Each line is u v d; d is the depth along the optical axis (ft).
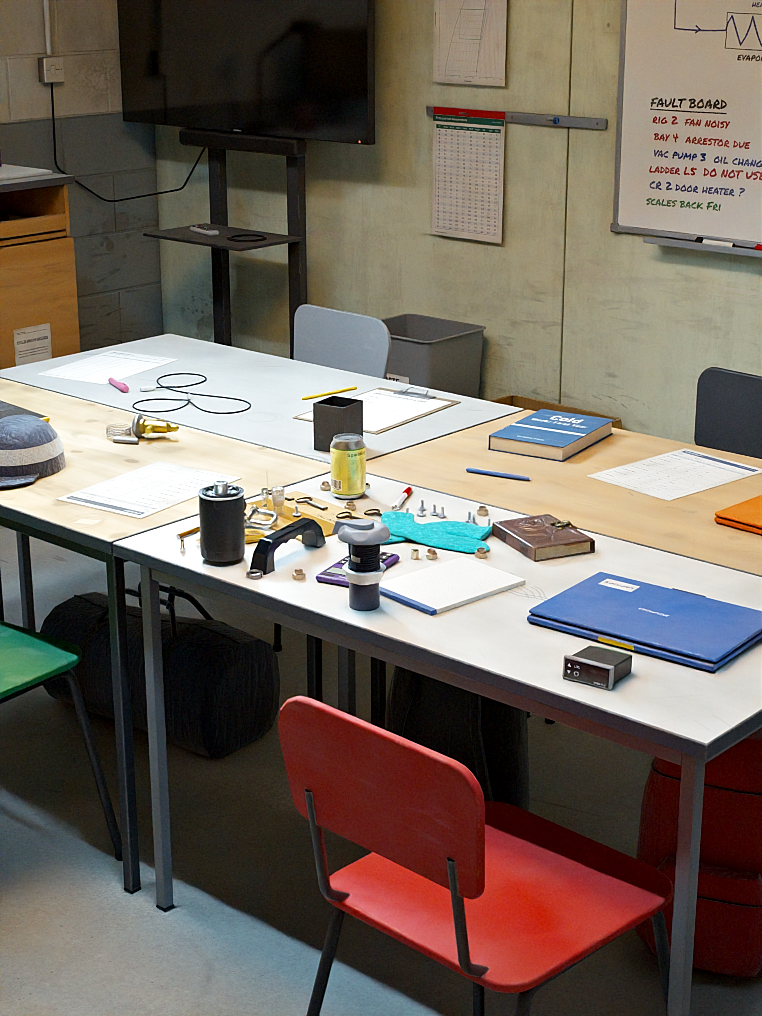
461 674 8.153
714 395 13.058
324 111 18.611
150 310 22.198
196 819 11.592
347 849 11.201
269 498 10.499
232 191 20.961
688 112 16.417
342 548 9.663
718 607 8.596
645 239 16.791
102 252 21.408
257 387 13.200
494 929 7.591
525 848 8.272
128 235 21.665
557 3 17.178
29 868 10.981
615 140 17.098
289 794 11.930
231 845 11.255
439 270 19.043
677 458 11.331
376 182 19.360
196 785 12.062
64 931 10.277
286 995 9.644
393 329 19.055
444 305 19.115
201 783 12.091
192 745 12.381
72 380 13.429
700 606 8.609
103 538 9.838
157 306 22.274
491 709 10.624
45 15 19.959
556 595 8.760
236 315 21.441
